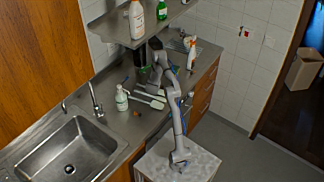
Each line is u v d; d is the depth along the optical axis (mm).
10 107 833
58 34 853
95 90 1704
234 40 1740
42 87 909
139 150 1449
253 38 1597
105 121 1501
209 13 1763
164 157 1343
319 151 1904
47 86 926
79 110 1590
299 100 2405
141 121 1464
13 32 714
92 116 1540
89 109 1588
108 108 1572
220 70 2030
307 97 2410
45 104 959
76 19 883
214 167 1244
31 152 1404
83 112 1573
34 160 1446
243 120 2152
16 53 758
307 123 2167
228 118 2297
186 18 1963
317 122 2142
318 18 3634
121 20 1498
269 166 1950
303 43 3137
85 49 991
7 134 872
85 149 1591
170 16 1466
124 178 1487
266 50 1567
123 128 1446
